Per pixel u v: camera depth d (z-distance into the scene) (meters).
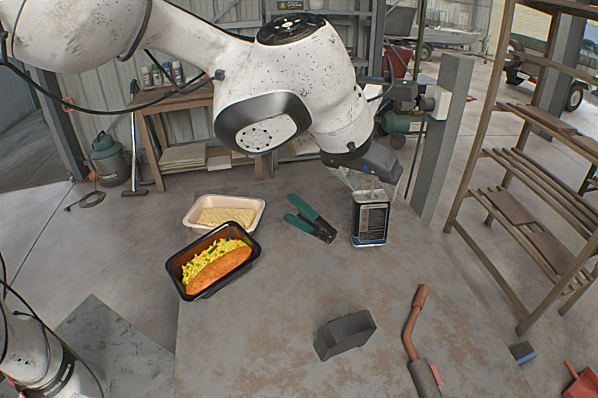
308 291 0.578
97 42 0.206
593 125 4.256
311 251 0.666
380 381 0.426
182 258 0.619
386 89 0.425
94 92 2.312
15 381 0.324
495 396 0.375
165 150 2.553
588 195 2.258
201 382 0.431
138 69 2.307
